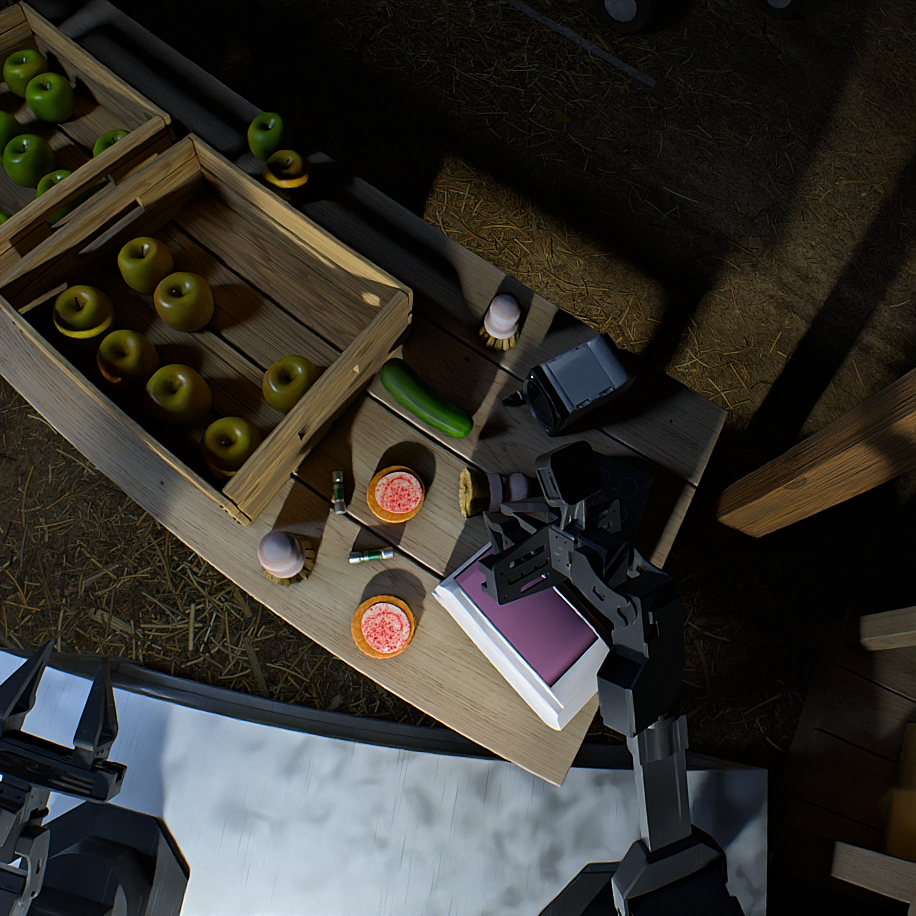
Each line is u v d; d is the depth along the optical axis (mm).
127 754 574
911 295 2371
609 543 502
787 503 1176
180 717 624
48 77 819
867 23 3702
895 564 1673
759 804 787
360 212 982
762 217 2336
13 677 390
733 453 1726
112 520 1097
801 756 1131
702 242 2159
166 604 1052
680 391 993
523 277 1835
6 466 1057
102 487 1124
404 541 727
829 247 2367
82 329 661
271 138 929
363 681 1112
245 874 546
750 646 1416
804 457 1128
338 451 762
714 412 991
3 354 653
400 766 686
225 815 578
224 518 663
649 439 926
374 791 657
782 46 3148
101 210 699
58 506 1064
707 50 2881
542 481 515
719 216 2261
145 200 769
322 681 1084
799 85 2978
